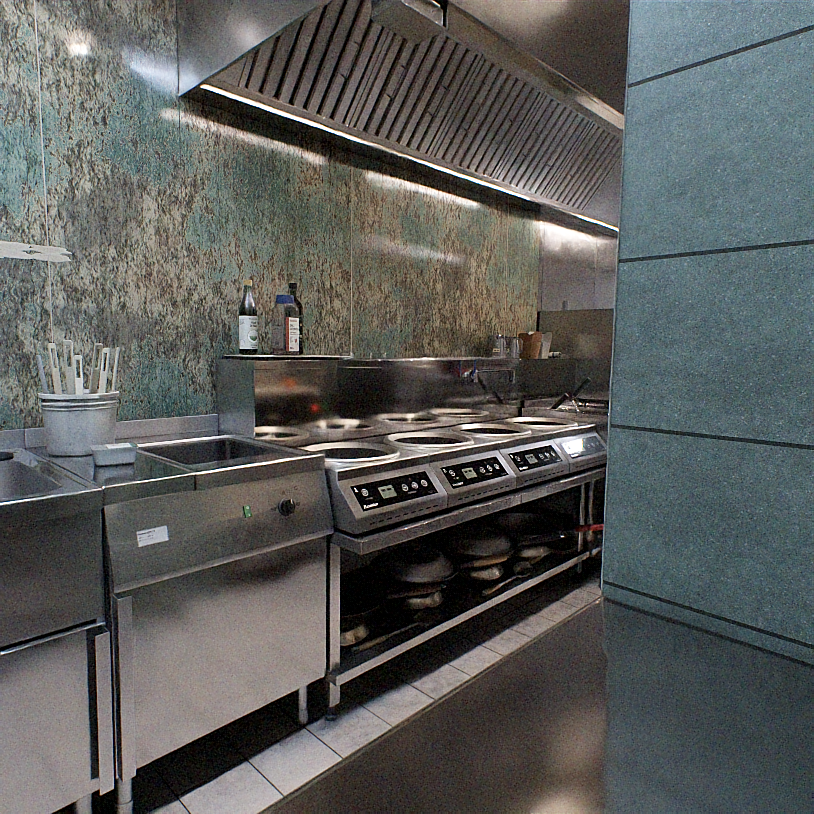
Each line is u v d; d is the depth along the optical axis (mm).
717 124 618
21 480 1601
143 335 2028
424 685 2047
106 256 1925
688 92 637
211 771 1627
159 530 1390
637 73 673
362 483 1782
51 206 1805
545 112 2989
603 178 3684
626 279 696
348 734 1786
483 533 2597
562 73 1857
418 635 2056
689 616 668
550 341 3479
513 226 3531
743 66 599
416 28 1475
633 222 686
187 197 2101
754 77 593
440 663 2190
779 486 597
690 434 655
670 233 658
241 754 1697
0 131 1701
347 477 1757
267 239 2344
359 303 2713
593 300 4318
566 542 2967
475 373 2869
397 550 2378
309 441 2208
